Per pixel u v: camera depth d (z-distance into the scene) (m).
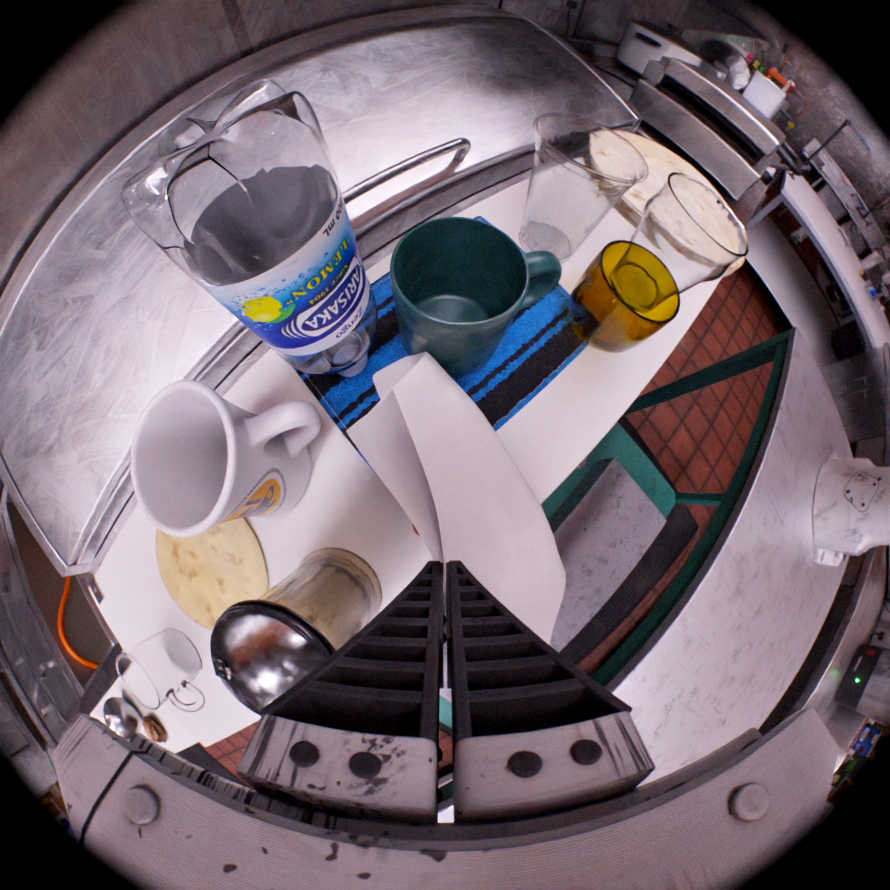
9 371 0.140
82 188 0.145
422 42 0.209
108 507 0.233
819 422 0.258
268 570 0.245
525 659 0.052
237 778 0.907
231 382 0.280
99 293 0.183
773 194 1.584
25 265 0.132
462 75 0.236
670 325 0.285
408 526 0.254
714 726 0.203
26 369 0.154
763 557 0.233
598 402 0.271
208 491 0.199
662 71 0.233
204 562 0.241
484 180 0.301
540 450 0.264
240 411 0.169
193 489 0.183
